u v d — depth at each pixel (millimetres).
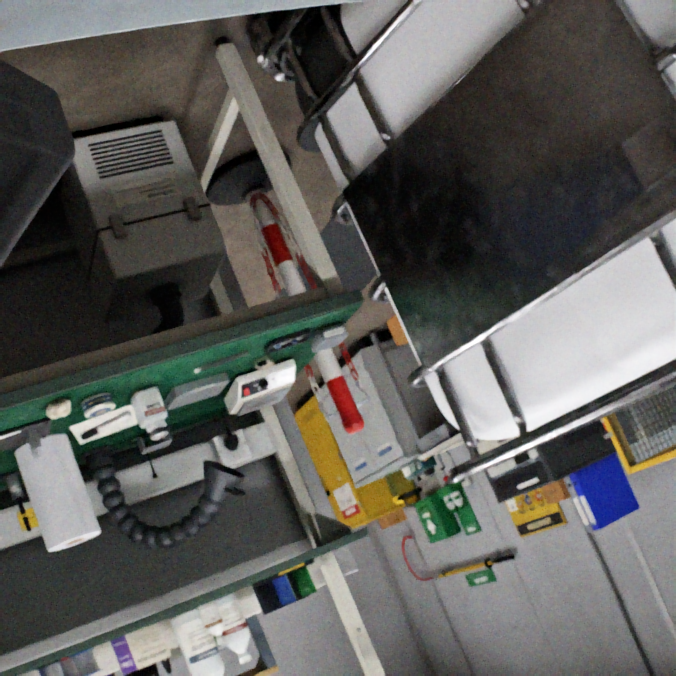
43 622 2143
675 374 1363
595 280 1492
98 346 2462
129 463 2370
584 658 5408
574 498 4383
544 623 5721
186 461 2344
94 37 1874
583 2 1370
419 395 5903
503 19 1539
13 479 2040
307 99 1988
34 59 1855
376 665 2316
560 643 5609
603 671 5258
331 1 752
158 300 2229
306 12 1908
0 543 2108
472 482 6060
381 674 2310
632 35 1315
